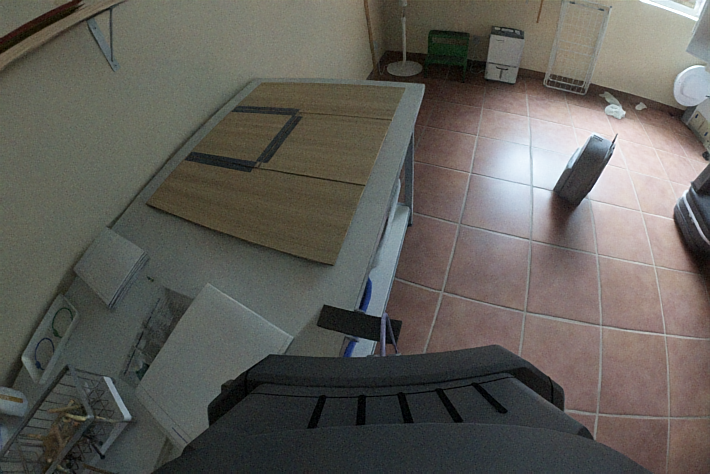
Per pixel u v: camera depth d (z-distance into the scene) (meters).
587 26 2.102
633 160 1.764
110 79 0.518
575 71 2.465
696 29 0.903
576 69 2.318
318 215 0.549
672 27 1.695
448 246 1.418
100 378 0.274
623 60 2.150
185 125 0.808
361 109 0.813
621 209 1.466
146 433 0.250
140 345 0.355
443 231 1.486
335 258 0.479
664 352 0.843
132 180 0.635
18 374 0.242
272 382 0.066
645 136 1.964
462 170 1.800
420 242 1.447
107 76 0.508
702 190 1.151
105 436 0.216
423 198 1.656
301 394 0.060
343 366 0.079
